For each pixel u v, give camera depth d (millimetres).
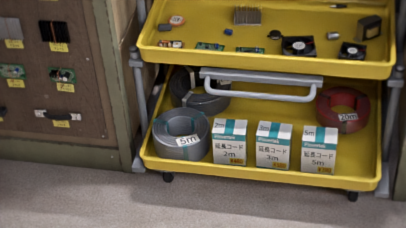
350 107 2026
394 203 1907
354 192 1876
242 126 1819
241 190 1972
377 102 1988
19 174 2066
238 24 1865
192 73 2087
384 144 1839
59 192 2006
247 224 1883
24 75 1865
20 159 2099
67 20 1719
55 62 1819
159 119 1931
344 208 1904
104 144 1999
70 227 1910
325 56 1750
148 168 2054
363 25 1751
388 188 1811
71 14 1704
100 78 1832
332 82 2108
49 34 1743
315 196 1941
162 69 2386
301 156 1808
